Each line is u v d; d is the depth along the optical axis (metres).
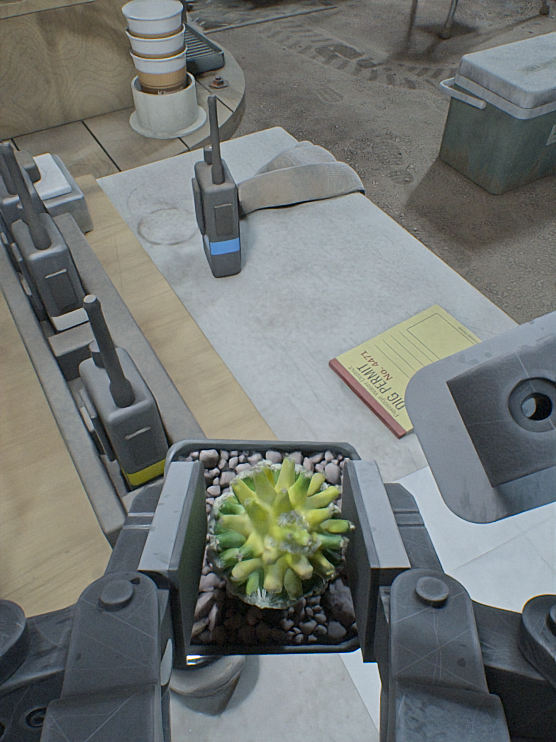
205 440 0.153
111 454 0.381
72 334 0.484
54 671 0.077
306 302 0.612
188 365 0.530
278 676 0.379
